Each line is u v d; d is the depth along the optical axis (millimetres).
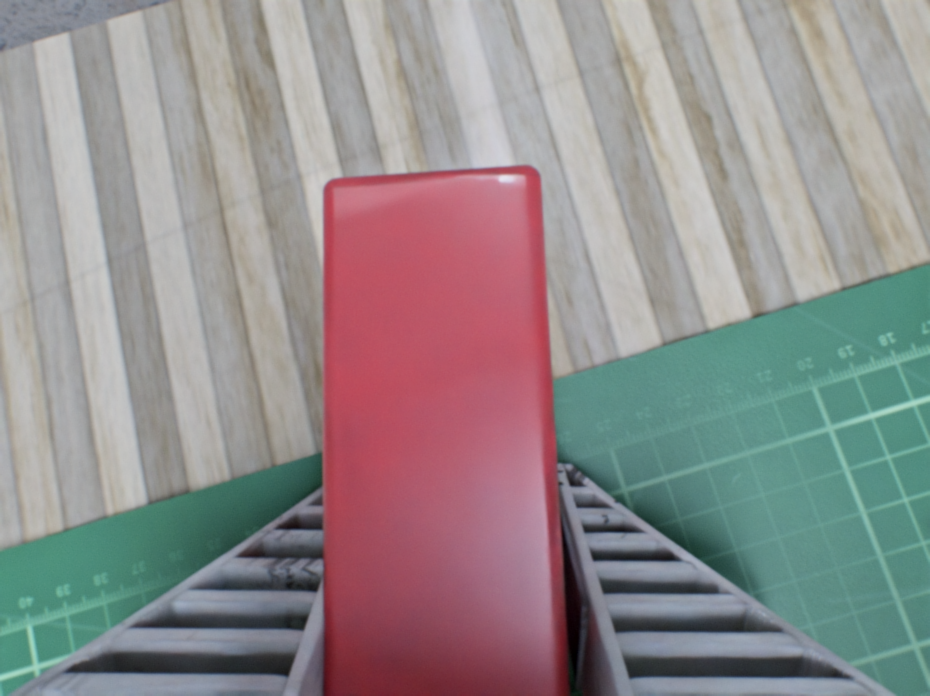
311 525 128
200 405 179
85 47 199
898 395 161
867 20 179
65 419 182
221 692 86
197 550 170
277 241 184
